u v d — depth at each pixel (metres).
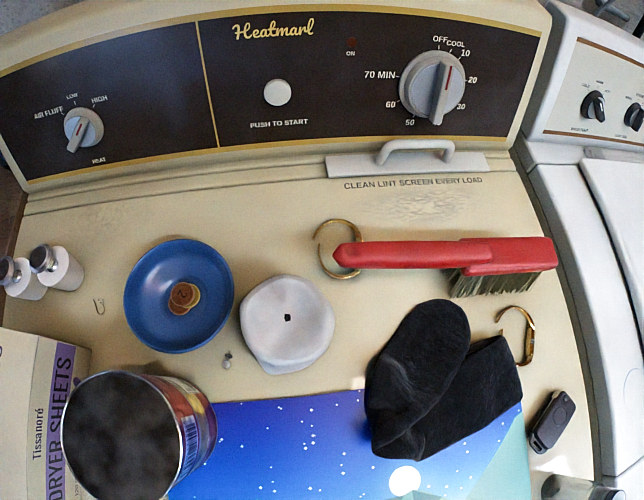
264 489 0.247
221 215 0.355
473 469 0.251
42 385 0.211
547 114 0.376
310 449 0.262
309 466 0.256
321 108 0.337
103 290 0.318
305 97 0.326
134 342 0.298
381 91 0.327
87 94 0.283
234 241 0.343
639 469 0.228
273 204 0.361
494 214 0.364
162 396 0.187
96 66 0.263
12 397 0.191
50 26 0.226
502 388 0.270
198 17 0.250
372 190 0.371
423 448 0.246
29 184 0.347
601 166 0.384
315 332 0.237
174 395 0.208
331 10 0.259
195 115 0.325
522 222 0.361
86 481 0.160
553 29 0.303
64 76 0.261
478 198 0.372
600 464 0.265
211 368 0.292
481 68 0.308
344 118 0.349
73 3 0.330
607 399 0.277
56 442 0.216
